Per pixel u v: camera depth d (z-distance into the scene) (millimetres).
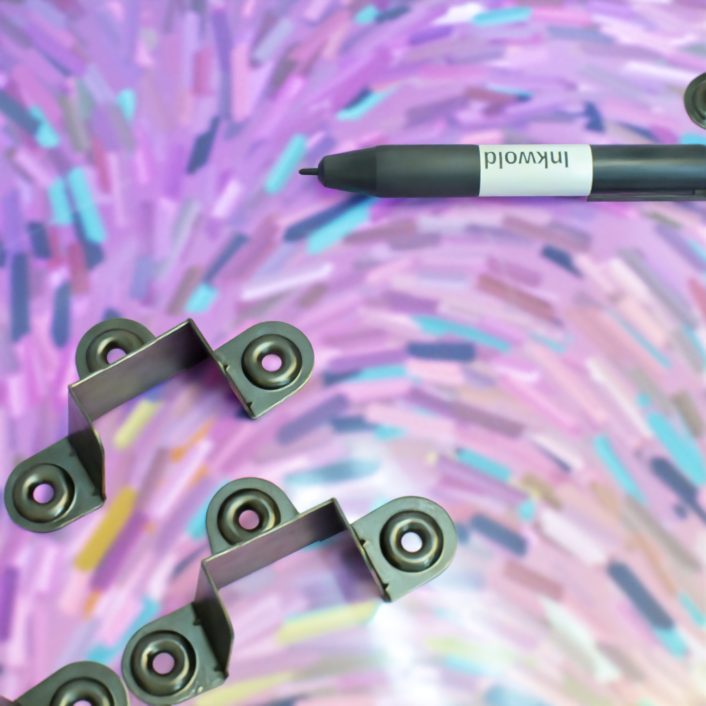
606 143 535
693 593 466
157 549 474
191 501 480
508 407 493
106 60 552
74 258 518
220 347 502
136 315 508
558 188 516
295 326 506
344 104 543
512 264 515
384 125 539
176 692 453
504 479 482
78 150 536
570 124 539
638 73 548
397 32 556
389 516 476
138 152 535
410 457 486
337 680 456
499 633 461
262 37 556
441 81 547
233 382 496
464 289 511
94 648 461
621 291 510
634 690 454
